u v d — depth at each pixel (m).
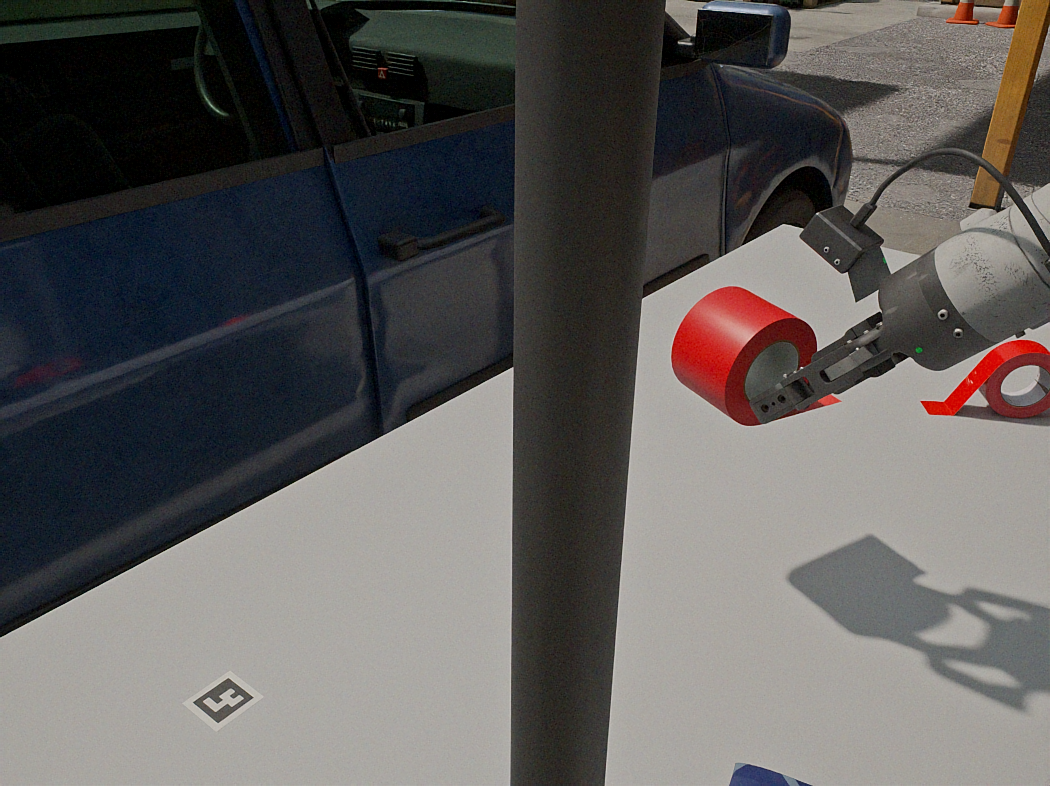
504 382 1.125
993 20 9.228
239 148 2.862
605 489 0.139
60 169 1.199
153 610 0.774
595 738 0.165
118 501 1.102
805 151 2.353
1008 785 0.636
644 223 0.123
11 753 0.651
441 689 0.702
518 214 0.124
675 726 0.674
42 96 2.372
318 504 0.905
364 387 1.371
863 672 0.722
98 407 1.052
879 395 1.106
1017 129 3.922
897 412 1.071
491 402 1.082
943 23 9.171
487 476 0.949
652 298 1.352
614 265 0.122
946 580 0.817
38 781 0.631
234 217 1.167
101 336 1.044
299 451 1.305
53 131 1.195
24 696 0.695
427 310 1.421
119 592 0.793
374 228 1.317
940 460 0.984
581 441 0.134
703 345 0.719
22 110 1.187
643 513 0.897
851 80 6.684
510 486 0.934
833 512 0.902
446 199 1.419
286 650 0.736
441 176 1.413
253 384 1.210
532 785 0.170
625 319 0.127
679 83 1.901
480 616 0.771
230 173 1.155
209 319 1.139
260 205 1.194
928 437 1.024
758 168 2.191
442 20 2.486
